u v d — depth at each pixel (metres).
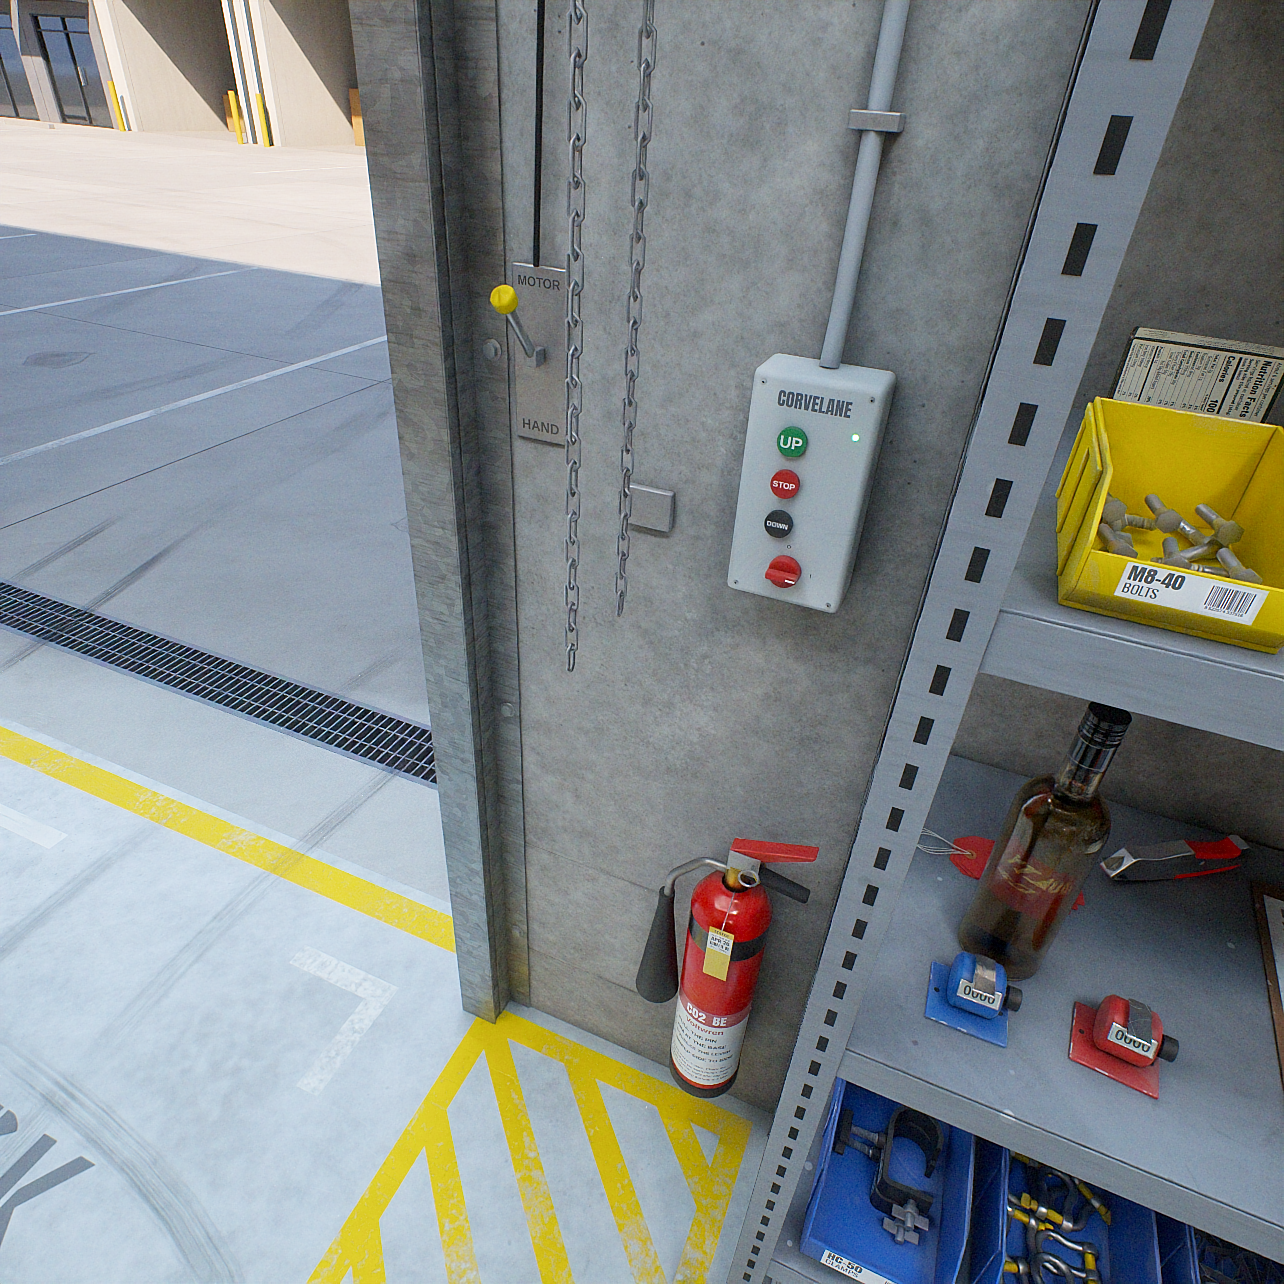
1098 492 0.423
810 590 0.893
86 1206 1.379
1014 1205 0.961
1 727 2.340
